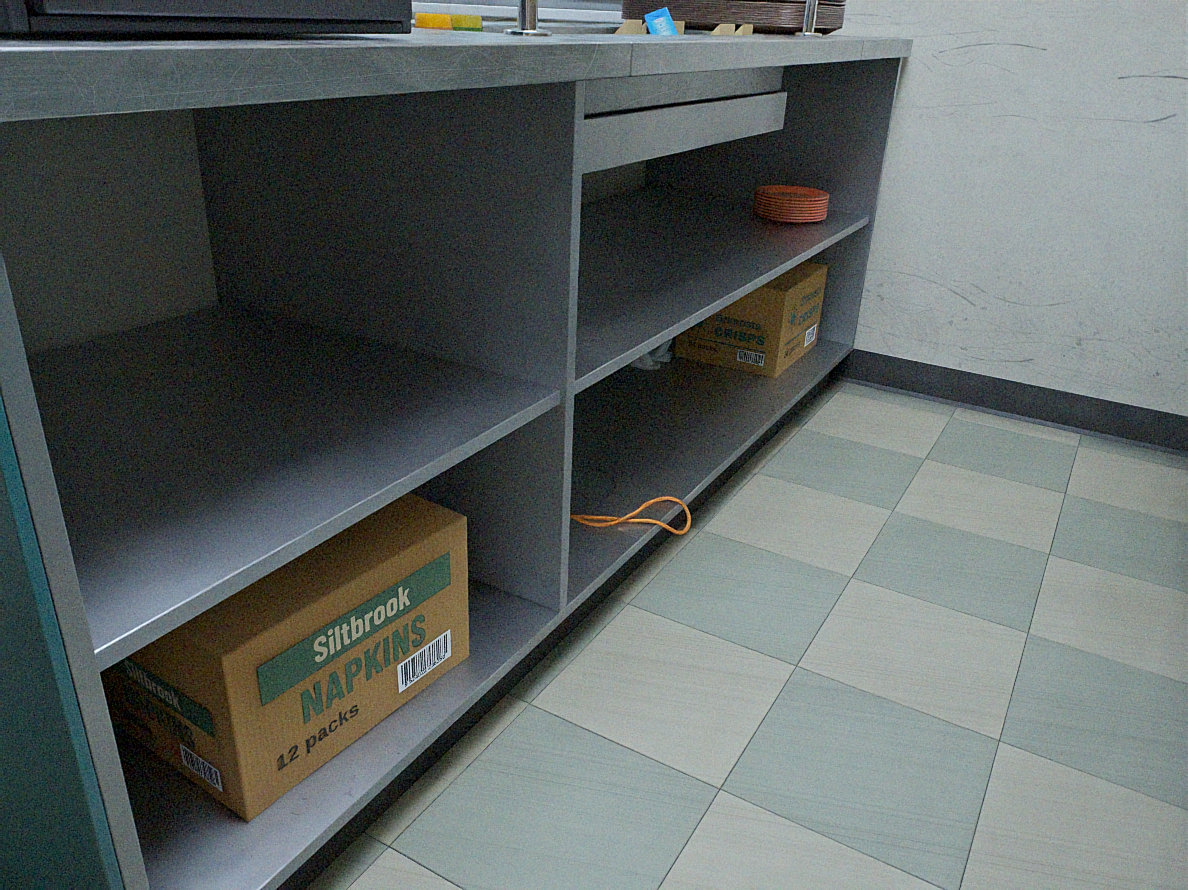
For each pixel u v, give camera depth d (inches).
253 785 38.61
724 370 91.17
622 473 69.96
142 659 39.43
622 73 43.35
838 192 95.11
